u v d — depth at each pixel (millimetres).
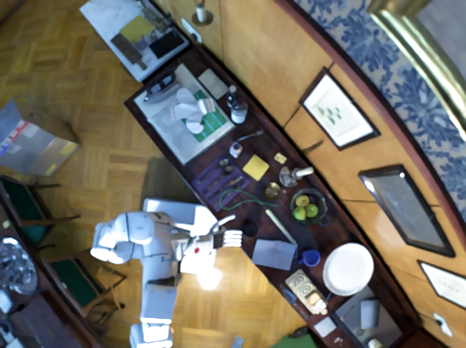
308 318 1521
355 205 1321
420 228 838
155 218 948
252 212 1563
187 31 1604
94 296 1812
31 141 2058
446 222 673
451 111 419
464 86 369
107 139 2482
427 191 680
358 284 1456
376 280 1549
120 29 1673
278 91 1160
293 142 1505
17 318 1669
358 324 1493
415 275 1155
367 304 1468
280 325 2429
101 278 2443
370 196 1081
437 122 507
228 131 1565
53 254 2450
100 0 1689
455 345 1145
